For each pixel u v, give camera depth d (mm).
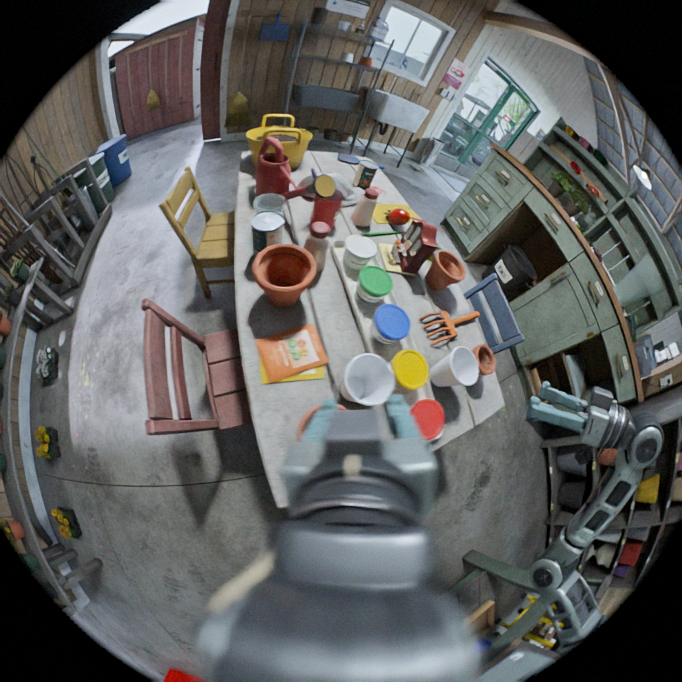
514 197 912
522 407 1175
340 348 423
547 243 1118
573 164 498
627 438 83
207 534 552
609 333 538
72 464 393
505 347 626
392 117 1339
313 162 681
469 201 1269
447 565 682
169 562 419
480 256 1491
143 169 1159
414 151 2205
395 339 397
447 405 437
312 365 390
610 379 708
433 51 677
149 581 308
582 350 990
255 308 409
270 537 622
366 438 96
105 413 582
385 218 617
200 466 663
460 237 1476
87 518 310
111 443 547
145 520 474
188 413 388
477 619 343
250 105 1218
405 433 156
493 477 935
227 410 527
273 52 666
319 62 886
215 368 557
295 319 421
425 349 473
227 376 559
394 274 532
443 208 1837
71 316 624
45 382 436
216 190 1196
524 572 352
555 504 851
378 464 90
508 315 608
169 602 282
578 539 93
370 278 434
